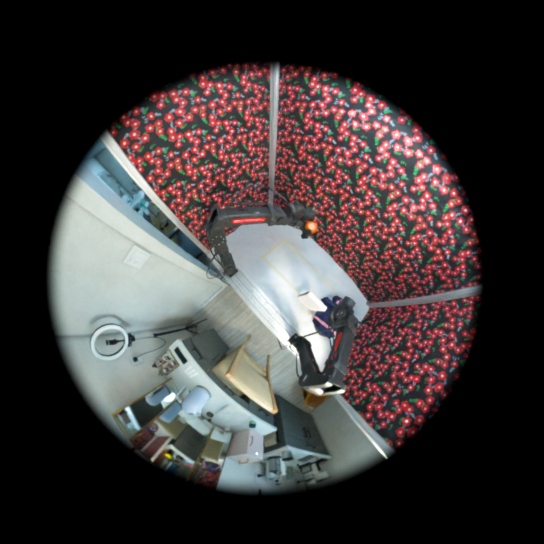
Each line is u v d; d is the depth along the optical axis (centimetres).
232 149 28.9
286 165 43.7
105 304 21.8
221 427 38.8
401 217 19.4
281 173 51.1
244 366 65.4
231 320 138.0
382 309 50.4
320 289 69.7
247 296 65.2
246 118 16.4
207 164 29.2
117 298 29.1
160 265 47.7
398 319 32.8
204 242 68.3
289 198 65.0
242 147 30.2
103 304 20.4
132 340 36.0
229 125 17.1
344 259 65.0
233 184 48.1
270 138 30.2
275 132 26.5
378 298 54.6
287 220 39.0
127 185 93.4
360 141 11.4
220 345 110.2
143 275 40.5
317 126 15.6
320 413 79.0
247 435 32.4
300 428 50.9
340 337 26.3
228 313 140.4
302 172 42.0
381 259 40.0
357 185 27.2
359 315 63.8
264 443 30.7
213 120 12.4
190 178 29.9
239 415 45.0
